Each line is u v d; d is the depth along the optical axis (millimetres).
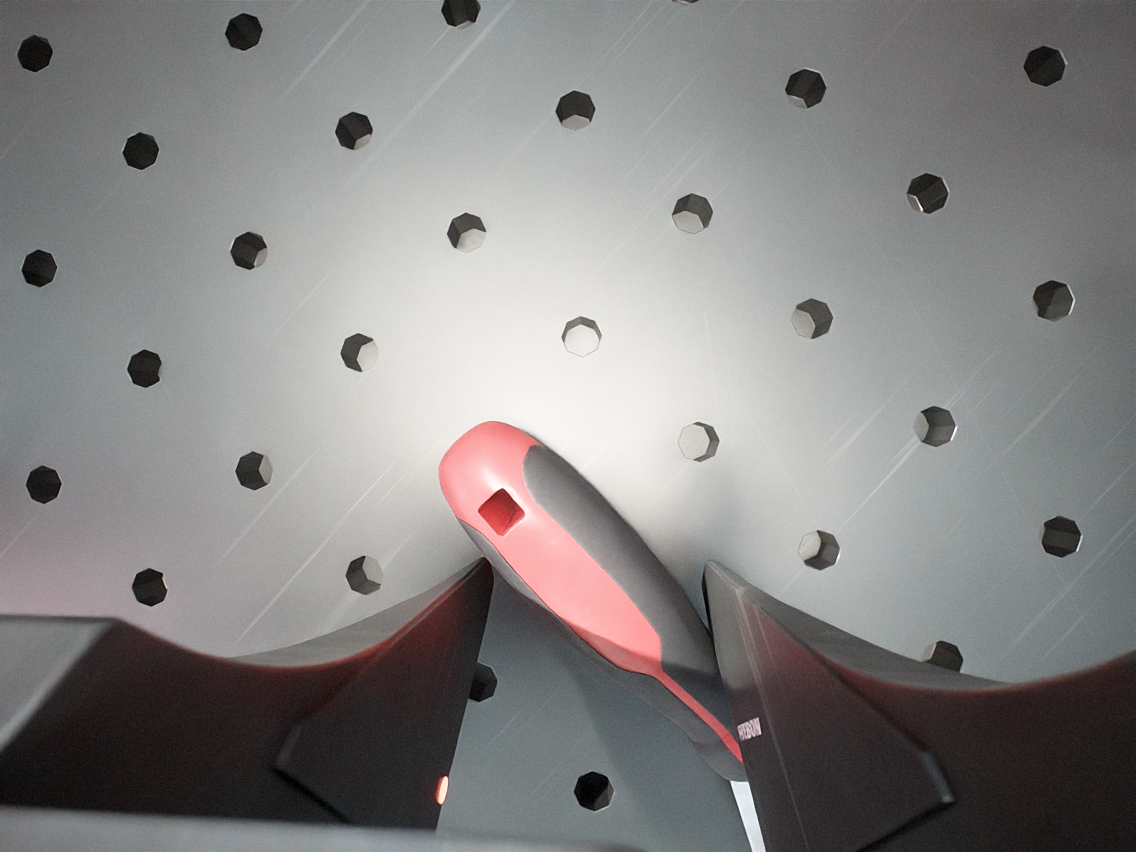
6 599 163
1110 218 149
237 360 160
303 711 59
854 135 152
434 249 157
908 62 151
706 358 153
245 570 159
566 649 155
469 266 157
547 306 156
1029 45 150
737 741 127
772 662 92
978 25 150
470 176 157
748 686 106
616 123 155
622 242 155
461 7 163
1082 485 148
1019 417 149
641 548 130
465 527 127
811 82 157
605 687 154
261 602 159
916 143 151
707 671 127
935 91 151
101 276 162
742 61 153
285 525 159
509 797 155
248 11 160
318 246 159
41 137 163
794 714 83
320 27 159
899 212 151
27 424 163
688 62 154
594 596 120
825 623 89
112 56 162
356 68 159
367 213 158
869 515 151
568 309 155
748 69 153
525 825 155
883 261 151
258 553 159
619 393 154
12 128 163
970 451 150
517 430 132
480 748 156
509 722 155
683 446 165
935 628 150
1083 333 149
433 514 157
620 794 154
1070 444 149
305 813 60
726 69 154
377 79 158
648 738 154
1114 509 148
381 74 158
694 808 153
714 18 154
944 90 151
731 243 153
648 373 154
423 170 157
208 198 160
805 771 80
